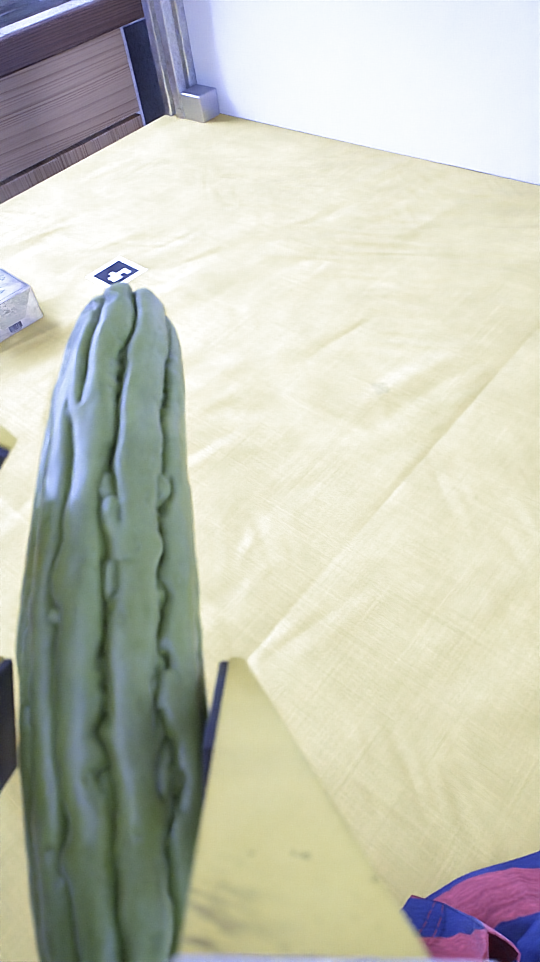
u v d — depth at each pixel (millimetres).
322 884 72
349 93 839
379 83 805
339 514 487
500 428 524
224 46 918
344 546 468
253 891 71
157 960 102
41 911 107
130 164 919
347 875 73
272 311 659
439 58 741
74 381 160
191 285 706
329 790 365
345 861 75
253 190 829
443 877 333
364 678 404
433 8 713
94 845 105
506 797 353
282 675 411
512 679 393
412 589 440
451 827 347
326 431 543
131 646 119
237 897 70
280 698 402
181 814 112
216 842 78
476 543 457
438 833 346
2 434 136
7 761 131
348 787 365
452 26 712
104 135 1317
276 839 79
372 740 380
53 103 1214
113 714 114
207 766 102
